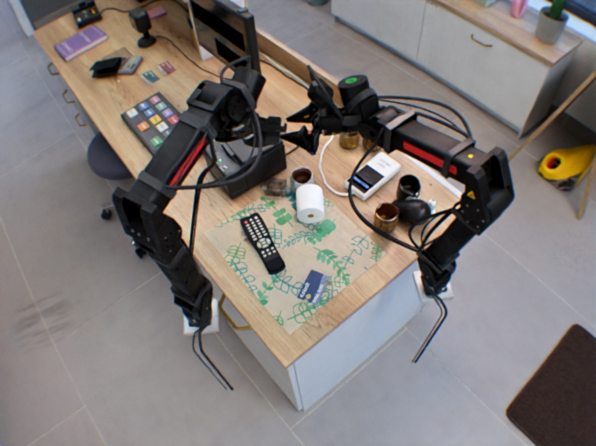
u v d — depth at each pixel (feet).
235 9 3.767
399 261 3.650
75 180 7.689
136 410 5.377
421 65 8.602
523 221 6.715
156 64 5.399
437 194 4.020
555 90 7.402
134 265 6.623
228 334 5.939
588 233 6.514
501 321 5.816
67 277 6.548
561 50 6.375
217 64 5.307
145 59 5.483
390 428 5.131
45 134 8.470
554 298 5.942
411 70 8.940
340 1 9.369
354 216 3.928
